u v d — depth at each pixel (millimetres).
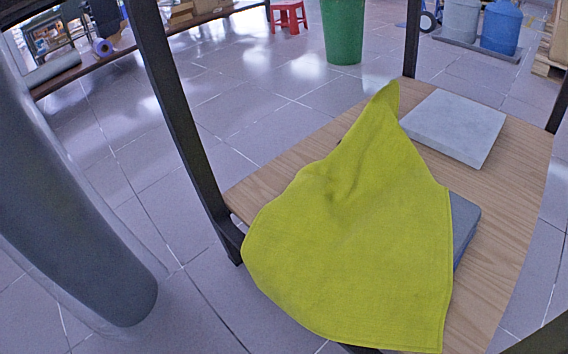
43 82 1794
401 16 2681
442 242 430
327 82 1517
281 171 675
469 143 647
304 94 1432
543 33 2387
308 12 3054
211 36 2672
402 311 389
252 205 603
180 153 501
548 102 1229
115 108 1642
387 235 455
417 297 381
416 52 951
